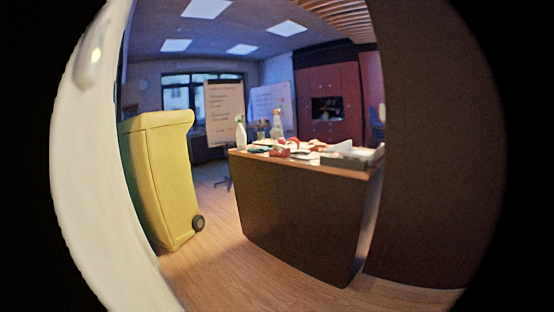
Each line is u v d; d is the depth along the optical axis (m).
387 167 0.666
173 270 1.171
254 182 1.333
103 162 0.421
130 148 1.248
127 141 1.252
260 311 0.870
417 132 0.546
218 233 1.803
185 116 1.639
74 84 0.126
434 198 0.521
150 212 1.336
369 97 3.627
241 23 2.790
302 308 0.879
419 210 0.576
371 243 0.764
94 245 0.142
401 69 0.529
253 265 1.342
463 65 0.310
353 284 1.012
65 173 0.104
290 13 2.537
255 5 2.174
